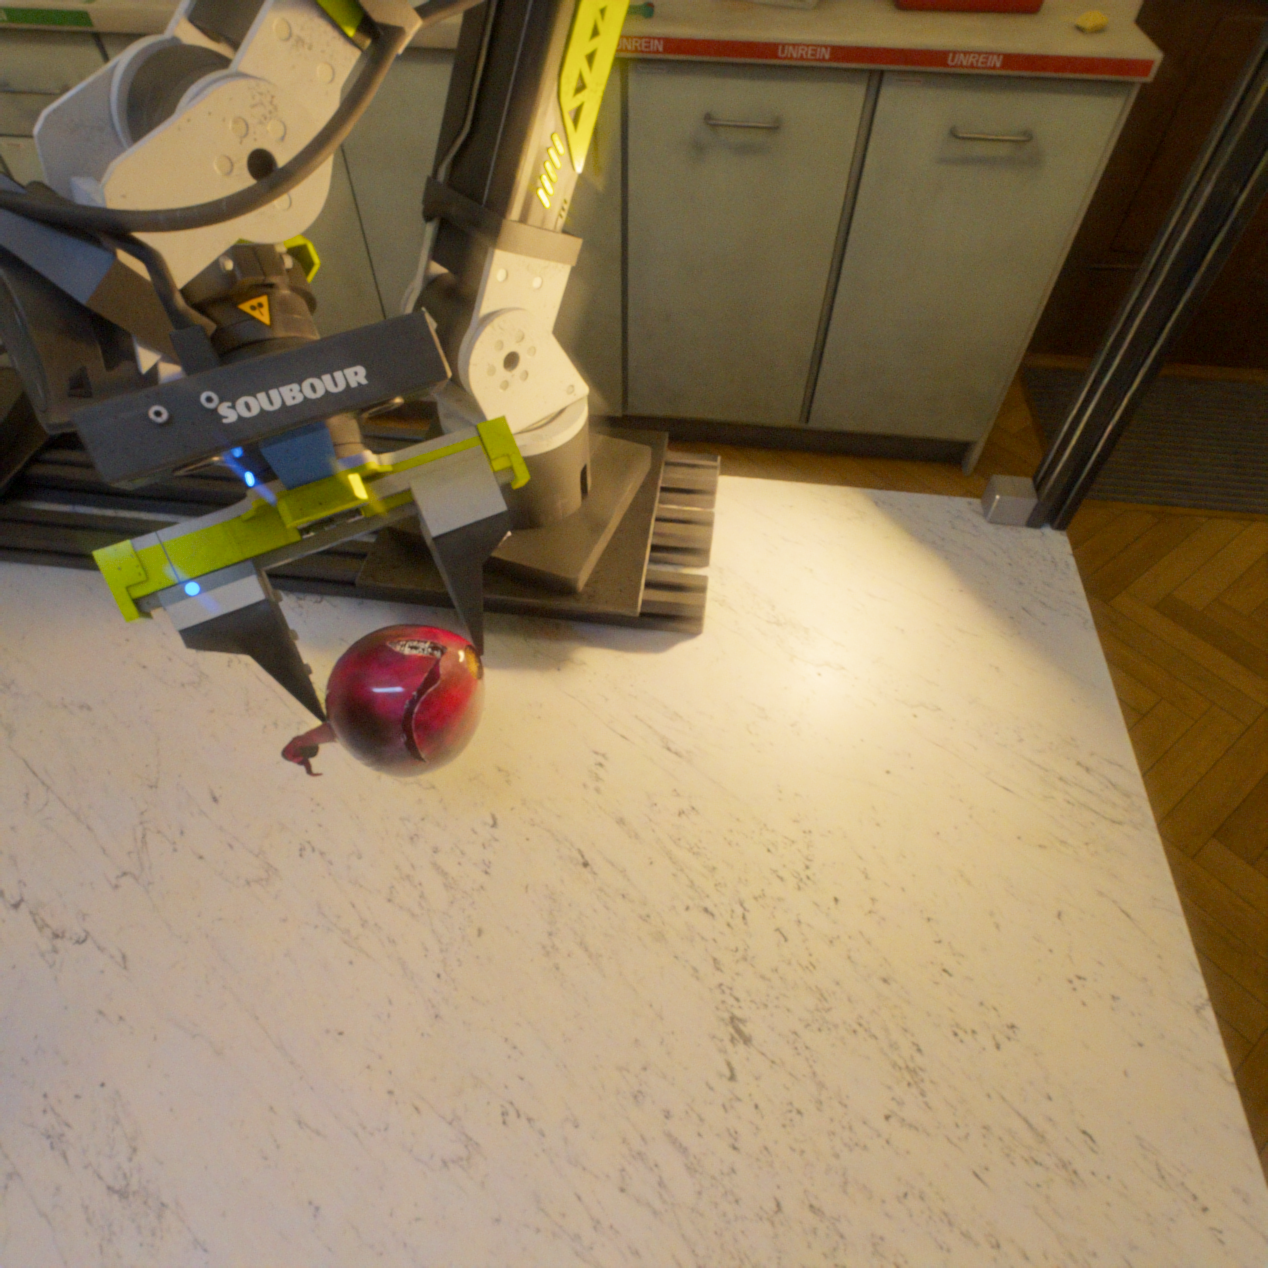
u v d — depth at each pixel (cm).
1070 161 142.4
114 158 31.6
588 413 197.5
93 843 43.8
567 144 38.3
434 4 29.9
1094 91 134.0
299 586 54.8
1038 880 42.8
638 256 165.4
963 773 46.9
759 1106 36.0
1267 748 150.5
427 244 42.5
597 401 194.4
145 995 38.8
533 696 50.2
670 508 56.8
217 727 48.6
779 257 162.0
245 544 34.8
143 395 26.4
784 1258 32.6
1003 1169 34.6
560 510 52.2
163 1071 36.8
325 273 177.2
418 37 138.4
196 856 43.3
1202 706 156.5
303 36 28.4
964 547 58.8
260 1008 38.5
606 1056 37.3
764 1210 33.6
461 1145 35.0
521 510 51.0
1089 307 222.8
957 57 131.1
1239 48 175.4
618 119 146.2
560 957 40.1
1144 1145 35.2
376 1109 35.9
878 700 50.1
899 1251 32.8
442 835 44.2
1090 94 134.4
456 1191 34.0
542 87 34.5
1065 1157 34.9
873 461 203.6
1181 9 171.2
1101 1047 37.7
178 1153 34.8
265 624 34.3
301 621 53.9
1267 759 149.0
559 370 46.5
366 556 54.2
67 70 151.4
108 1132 35.2
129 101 29.4
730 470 201.0
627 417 205.3
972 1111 36.0
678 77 139.9
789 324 172.9
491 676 51.1
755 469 201.3
